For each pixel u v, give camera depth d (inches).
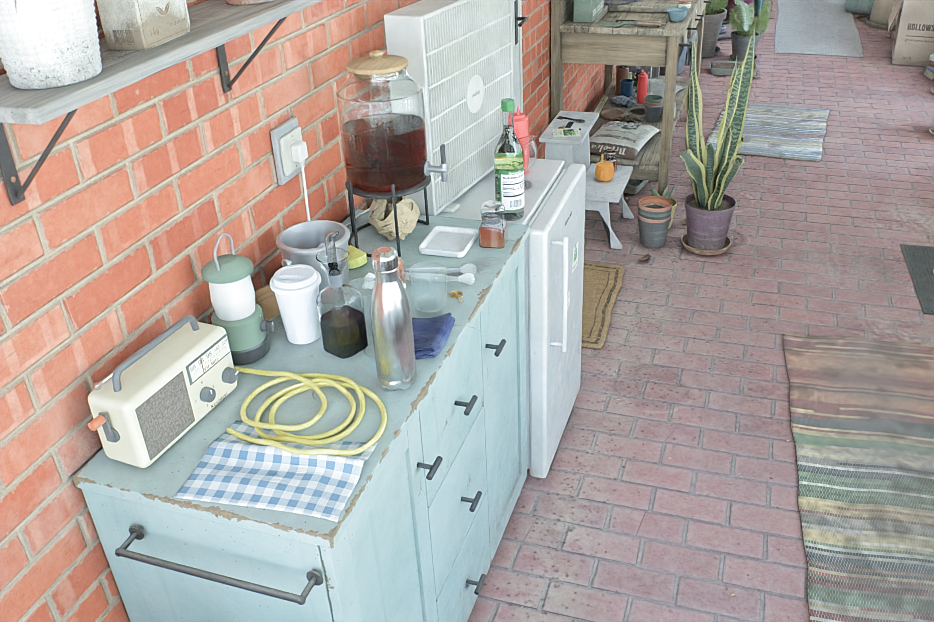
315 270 64.73
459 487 71.97
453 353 64.28
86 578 55.46
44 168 47.98
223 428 56.52
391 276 55.29
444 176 75.36
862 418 107.55
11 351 47.33
